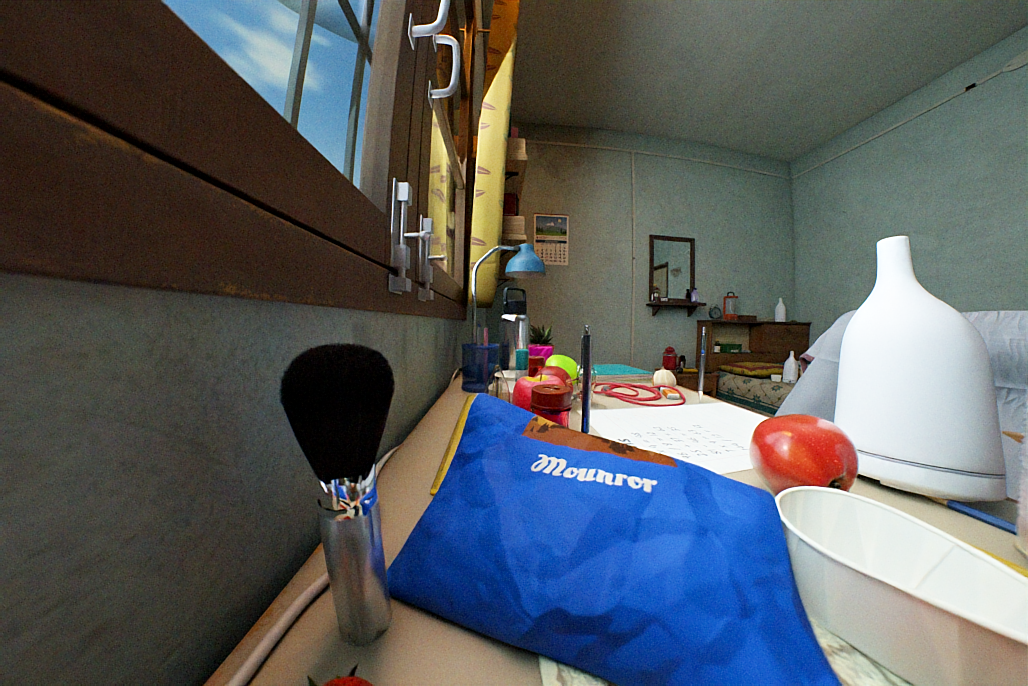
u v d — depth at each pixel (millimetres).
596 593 91
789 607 79
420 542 131
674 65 1533
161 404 78
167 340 81
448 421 381
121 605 64
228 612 92
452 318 651
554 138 2211
